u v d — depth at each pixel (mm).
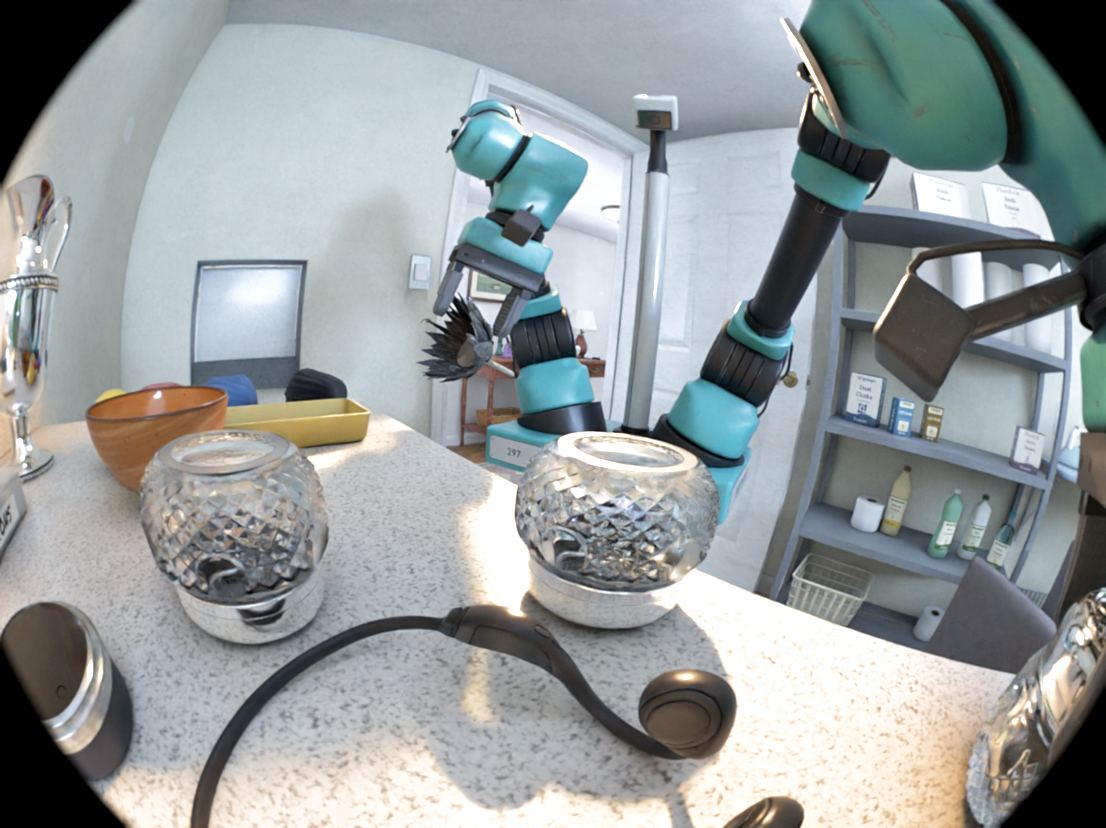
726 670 124
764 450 1450
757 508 1477
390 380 1254
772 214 1312
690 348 1670
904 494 1028
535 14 785
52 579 53
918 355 71
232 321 938
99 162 206
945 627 474
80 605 58
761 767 75
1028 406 719
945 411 1013
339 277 1059
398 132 1025
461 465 337
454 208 1234
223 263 830
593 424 837
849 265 1205
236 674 84
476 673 119
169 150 521
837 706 93
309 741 71
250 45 517
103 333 469
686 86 1159
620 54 1005
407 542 204
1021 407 746
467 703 104
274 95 689
